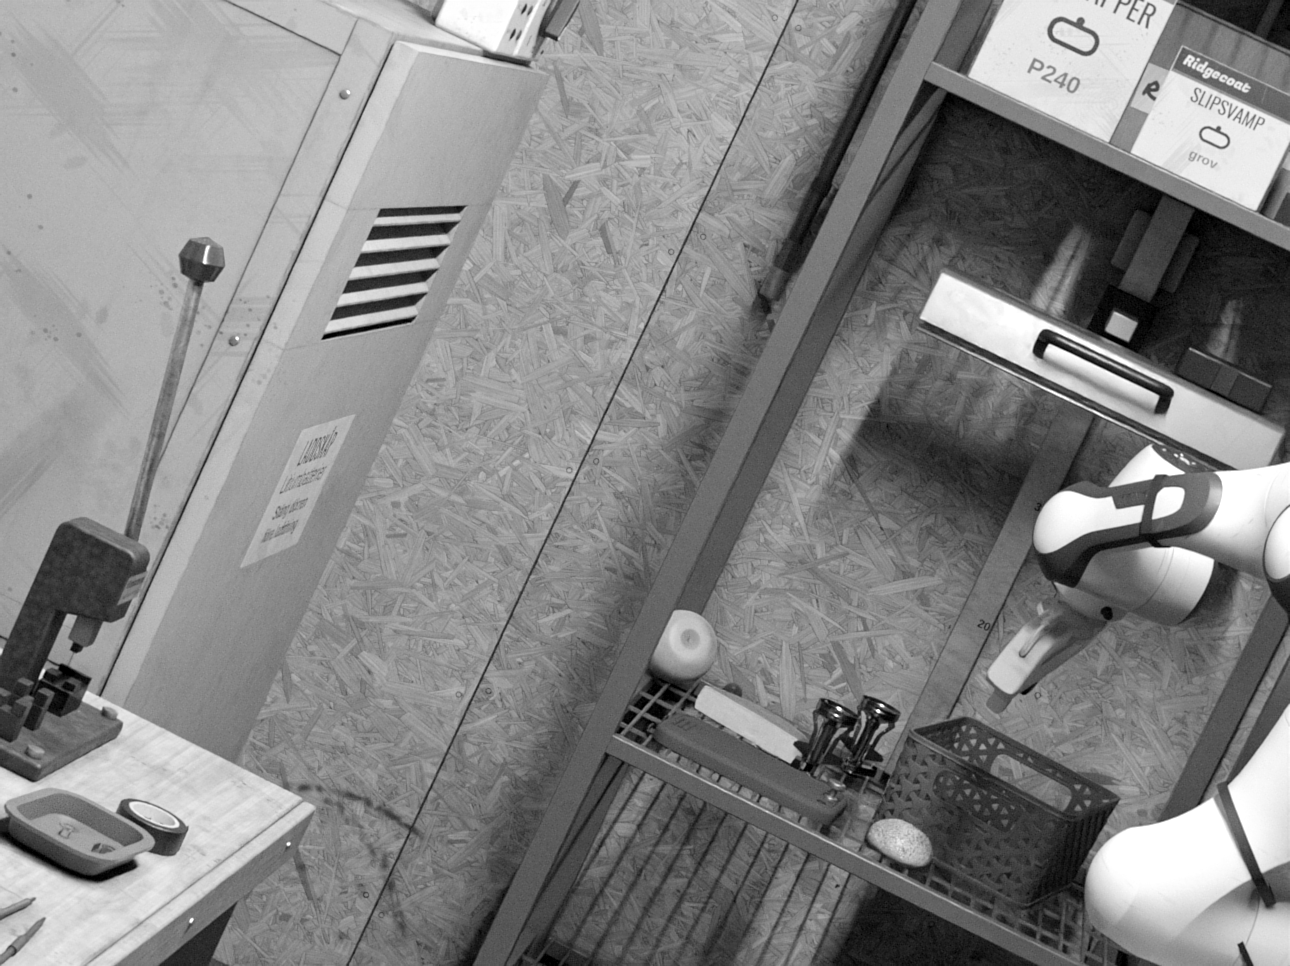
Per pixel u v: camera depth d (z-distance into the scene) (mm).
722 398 3984
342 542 4061
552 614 4033
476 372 4021
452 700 4058
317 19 2614
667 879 4041
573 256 3994
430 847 4077
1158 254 3852
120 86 2641
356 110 2615
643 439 4001
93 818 2302
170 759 2561
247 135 2631
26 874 2174
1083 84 3501
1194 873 2866
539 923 4032
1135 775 3955
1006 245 3924
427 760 4069
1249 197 3445
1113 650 3946
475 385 4023
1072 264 3915
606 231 3986
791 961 4029
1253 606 3920
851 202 3425
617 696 3500
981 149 3919
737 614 4003
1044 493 3892
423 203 2904
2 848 2201
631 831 4042
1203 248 3894
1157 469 3279
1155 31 3491
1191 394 3566
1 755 2359
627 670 3496
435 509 4042
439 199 2964
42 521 2679
